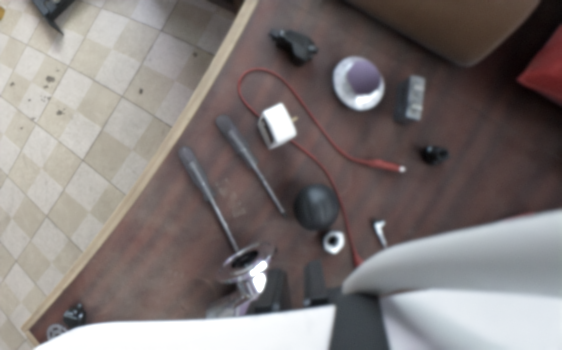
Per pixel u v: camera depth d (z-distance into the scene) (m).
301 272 0.313
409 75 0.207
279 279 0.073
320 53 0.300
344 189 0.280
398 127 0.223
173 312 0.442
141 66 1.009
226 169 0.405
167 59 0.944
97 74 1.129
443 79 0.173
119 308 0.509
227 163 0.405
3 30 1.499
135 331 0.050
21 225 1.353
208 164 0.425
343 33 0.271
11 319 1.370
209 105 0.425
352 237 0.266
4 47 1.485
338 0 0.269
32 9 1.370
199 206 0.431
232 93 0.400
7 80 1.456
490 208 0.132
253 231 0.371
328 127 0.299
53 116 1.262
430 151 0.185
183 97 0.908
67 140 1.211
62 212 1.211
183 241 0.444
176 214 0.456
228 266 0.351
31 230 1.313
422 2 0.156
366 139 0.258
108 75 1.097
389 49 0.224
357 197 0.266
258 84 0.371
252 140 0.379
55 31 1.272
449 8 0.132
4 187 1.434
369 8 0.221
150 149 0.983
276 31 0.322
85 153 1.154
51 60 1.281
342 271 0.270
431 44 0.168
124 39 1.053
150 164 0.490
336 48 0.282
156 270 0.470
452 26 0.136
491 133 0.133
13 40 1.444
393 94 0.226
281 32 0.312
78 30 1.191
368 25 0.242
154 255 0.475
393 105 0.227
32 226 1.310
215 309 0.349
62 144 1.226
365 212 0.256
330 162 0.296
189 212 0.442
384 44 0.229
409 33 0.188
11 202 1.399
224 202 0.405
